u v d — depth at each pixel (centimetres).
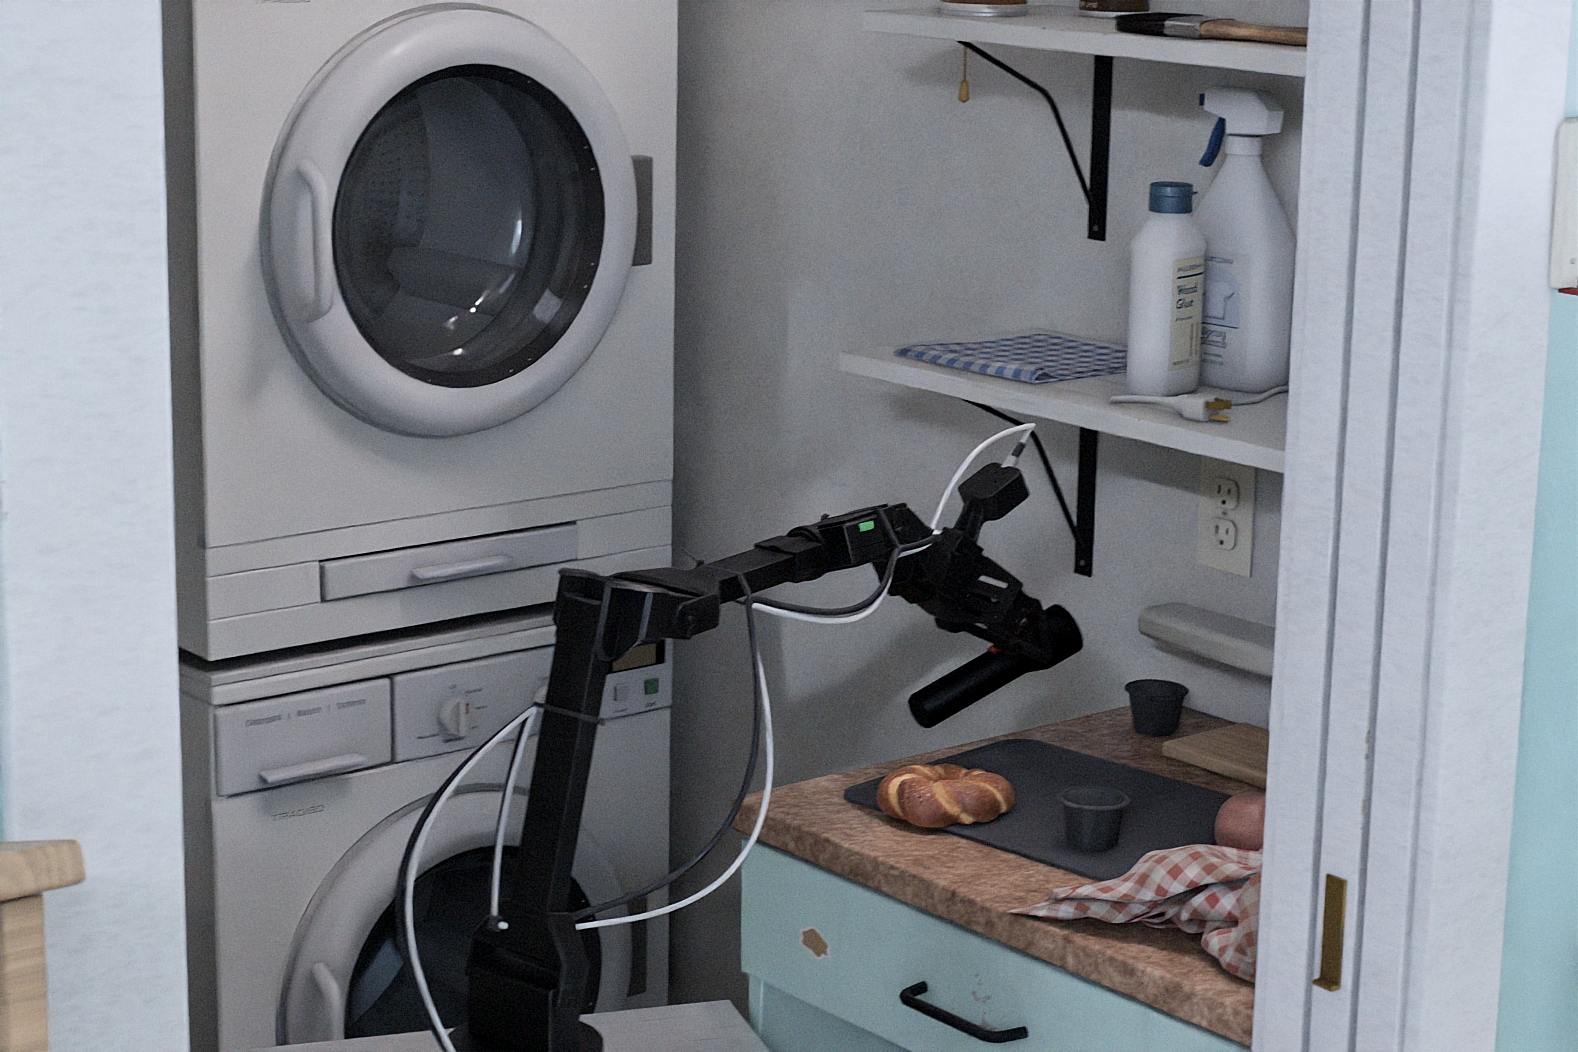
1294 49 249.7
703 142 348.2
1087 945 236.3
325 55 313.9
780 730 351.1
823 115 331.2
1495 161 196.2
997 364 282.0
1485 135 195.1
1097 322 302.9
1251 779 275.2
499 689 342.3
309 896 331.8
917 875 251.2
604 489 347.3
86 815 140.6
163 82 310.4
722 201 346.8
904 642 332.1
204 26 304.6
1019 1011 243.7
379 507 328.2
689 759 365.6
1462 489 200.3
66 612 138.0
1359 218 202.9
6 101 131.7
